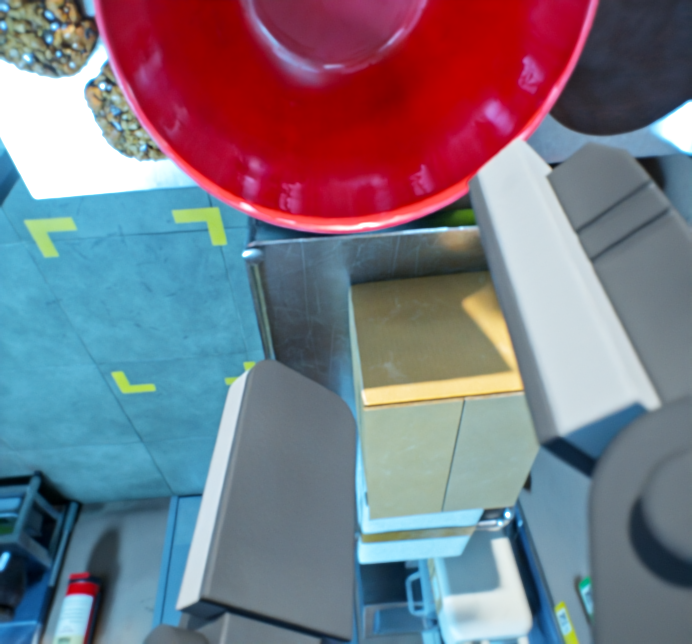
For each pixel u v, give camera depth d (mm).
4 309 1781
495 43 375
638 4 432
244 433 72
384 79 443
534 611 1147
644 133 521
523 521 1178
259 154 408
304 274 663
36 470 2582
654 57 458
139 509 2855
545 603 1081
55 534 2708
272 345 759
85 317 1838
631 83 467
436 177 398
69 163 498
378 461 632
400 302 652
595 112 469
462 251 656
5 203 1484
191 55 372
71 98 454
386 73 442
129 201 1510
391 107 437
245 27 412
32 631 2445
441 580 1139
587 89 469
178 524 2791
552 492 1028
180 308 1841
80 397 2174
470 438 607
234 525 64
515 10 354
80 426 2330
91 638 2427
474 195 54
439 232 603
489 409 564
